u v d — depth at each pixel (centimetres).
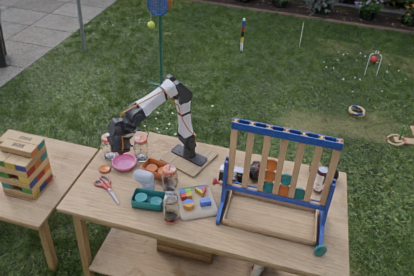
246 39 488.4
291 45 486.6
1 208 203.7
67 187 217.9
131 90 384.2
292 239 172.9
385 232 262.2
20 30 476.9
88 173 200.3
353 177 303.1
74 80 393.0
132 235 228.4
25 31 475.3
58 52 438.1
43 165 211.7
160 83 391.6
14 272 224.4
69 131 328.4
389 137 346.7
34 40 457.7
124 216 179.7
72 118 341.9
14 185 210.3
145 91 384.1
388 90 412.0
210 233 174.9
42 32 475.7
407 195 290.9
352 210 276.1
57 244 240.7
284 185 170.6
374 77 432.0
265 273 213.6
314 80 420.1
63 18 512.6
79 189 191.3
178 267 213.5
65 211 181.0
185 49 461.5
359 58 467.5
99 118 345.1
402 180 303.5
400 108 385.0
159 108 362.4
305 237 175.2
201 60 441.9
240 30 512.7
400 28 549.4
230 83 405.3
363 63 454.2
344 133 347.6
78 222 192.8
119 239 225.7
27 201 208.4
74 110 352.5
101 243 243.0
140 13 541.5
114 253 218.2
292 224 180.7
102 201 186.1
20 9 528.5
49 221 254.1
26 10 527.0
